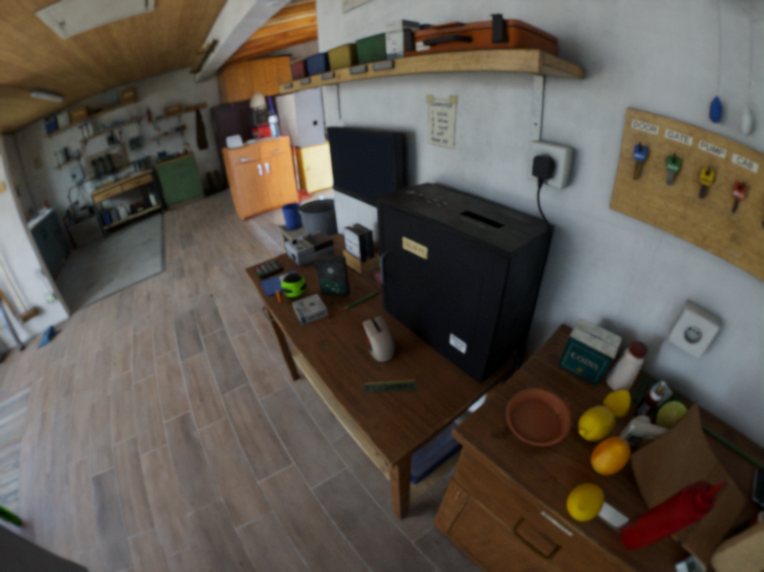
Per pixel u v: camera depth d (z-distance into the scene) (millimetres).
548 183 562
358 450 1296
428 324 812
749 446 284
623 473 362
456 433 489
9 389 1237
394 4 685
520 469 414
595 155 490
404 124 881
